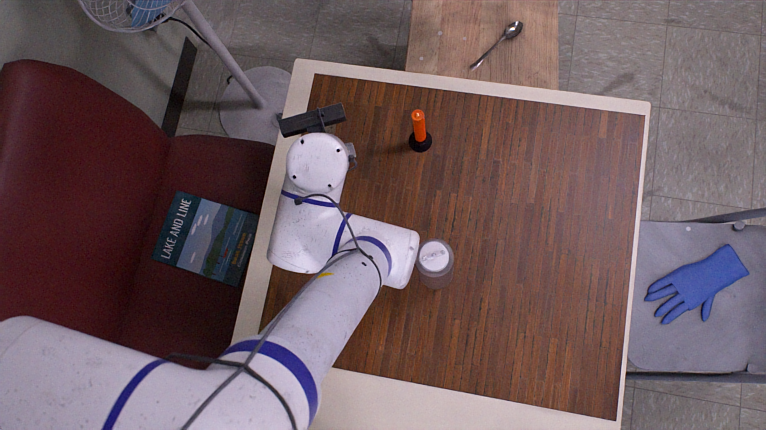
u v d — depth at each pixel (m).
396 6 2.317
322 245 1.038
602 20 2.227
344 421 1.286
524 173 1.367
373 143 1.416
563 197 1.347
